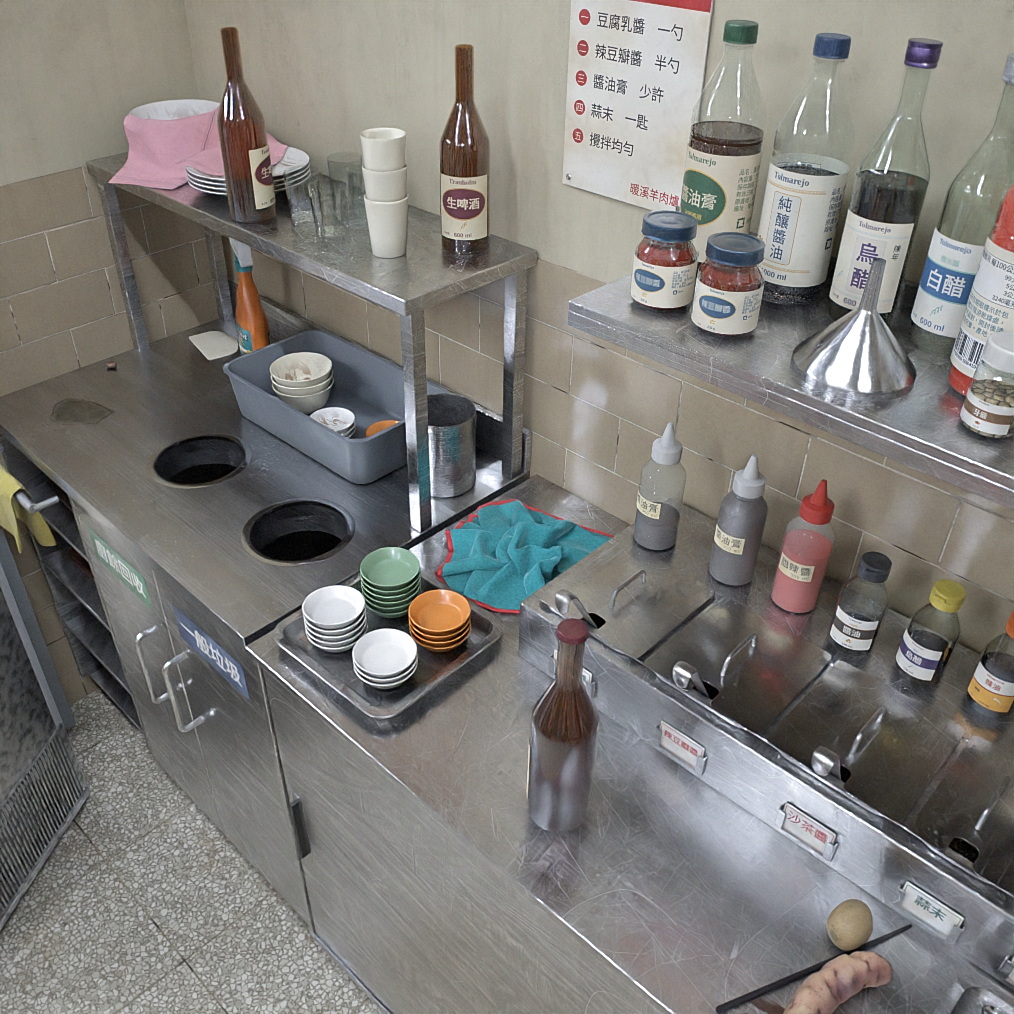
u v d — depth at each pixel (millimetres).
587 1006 1051
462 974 1283
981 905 903
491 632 1297
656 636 1176
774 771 1031
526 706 1219
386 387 1783
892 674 1140
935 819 962
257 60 1708
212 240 2010
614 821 1080
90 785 2121
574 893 1006
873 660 1159
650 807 1096
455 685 1247
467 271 1348
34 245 1785
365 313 1808
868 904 998
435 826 1129
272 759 1489
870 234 939
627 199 1265
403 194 1340
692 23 1091
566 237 1376
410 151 1529
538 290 1462
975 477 808
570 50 1225
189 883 1930
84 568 1998
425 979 1402
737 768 1072
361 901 1453
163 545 1472
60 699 2198
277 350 1821
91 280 1899
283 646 1268
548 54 1259
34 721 1851
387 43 1460
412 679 1253
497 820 1079
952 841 1022
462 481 1579
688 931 972
